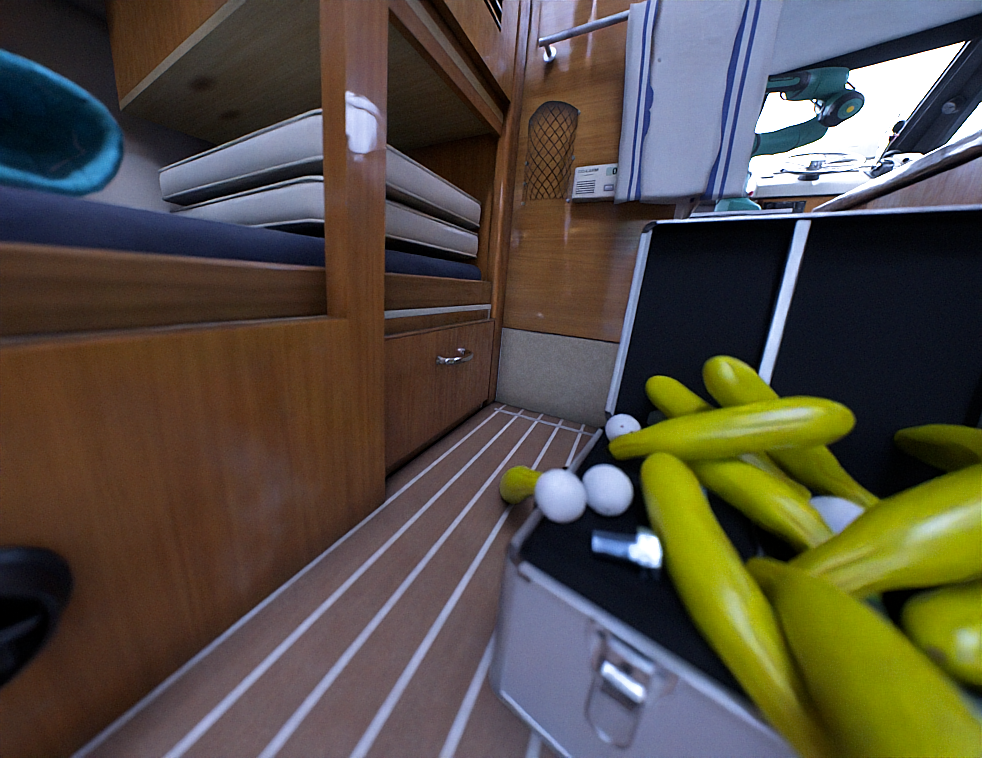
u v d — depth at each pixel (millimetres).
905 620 159
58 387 171
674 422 294
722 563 171
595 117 672
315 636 285
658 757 169
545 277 794
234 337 251
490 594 338
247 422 271
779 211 1238
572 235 742
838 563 174
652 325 444
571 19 659
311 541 358
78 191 244
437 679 259
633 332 459
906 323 300
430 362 567
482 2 523
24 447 163
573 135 700
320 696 242
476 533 425
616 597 191
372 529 420
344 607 314
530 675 223
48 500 174
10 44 671
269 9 422
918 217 286
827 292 335
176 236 257
